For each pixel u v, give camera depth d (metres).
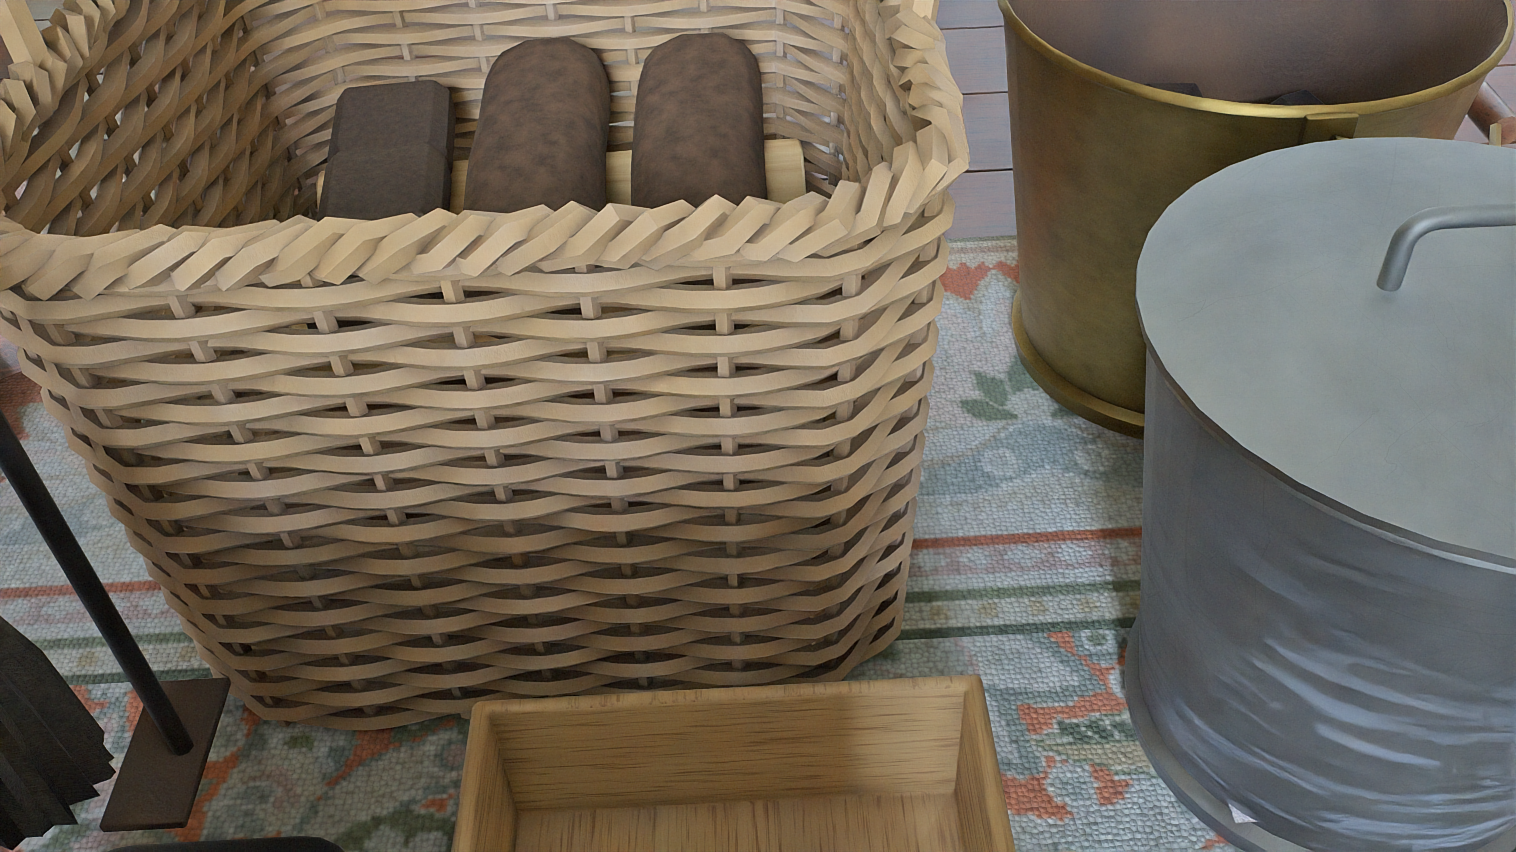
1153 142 0.651
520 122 0.734
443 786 0.638
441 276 0.463
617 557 0.573
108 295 0.471
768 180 0.806
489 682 0.643
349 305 0.473
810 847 0.598
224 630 0.602
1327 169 0.554
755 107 0.759
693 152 0.708
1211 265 0.509
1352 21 0.793
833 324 0.491
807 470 0.544
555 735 0.577
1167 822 0.610
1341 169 0.552
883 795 0.616
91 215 0.589
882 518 0.612
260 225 0.461
